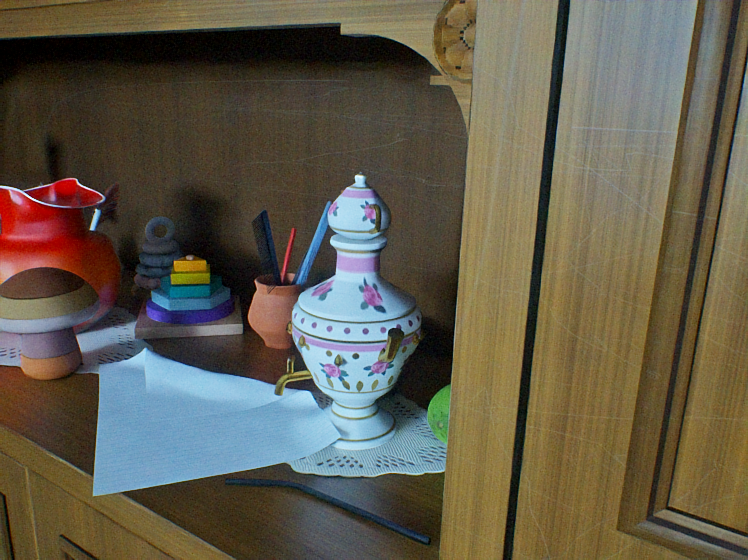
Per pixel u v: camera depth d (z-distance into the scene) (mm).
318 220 911
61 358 725
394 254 850
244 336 886
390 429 629
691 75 219
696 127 220
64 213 817
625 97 237
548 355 275
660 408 248
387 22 446
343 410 621
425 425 657
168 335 867
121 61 1080
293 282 853
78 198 876
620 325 255
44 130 1253
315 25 490
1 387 709
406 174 814
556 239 263
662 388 245
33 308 676
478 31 262
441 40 426
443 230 801
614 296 254
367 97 822
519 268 273
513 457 292
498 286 281
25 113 1278
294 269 956
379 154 830
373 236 578
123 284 1104
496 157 269
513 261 274
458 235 790
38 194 892
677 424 249
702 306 236
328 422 623
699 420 246
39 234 806
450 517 322
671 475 255
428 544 481
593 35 239
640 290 248
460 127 759
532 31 250
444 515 324
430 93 772
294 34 867
